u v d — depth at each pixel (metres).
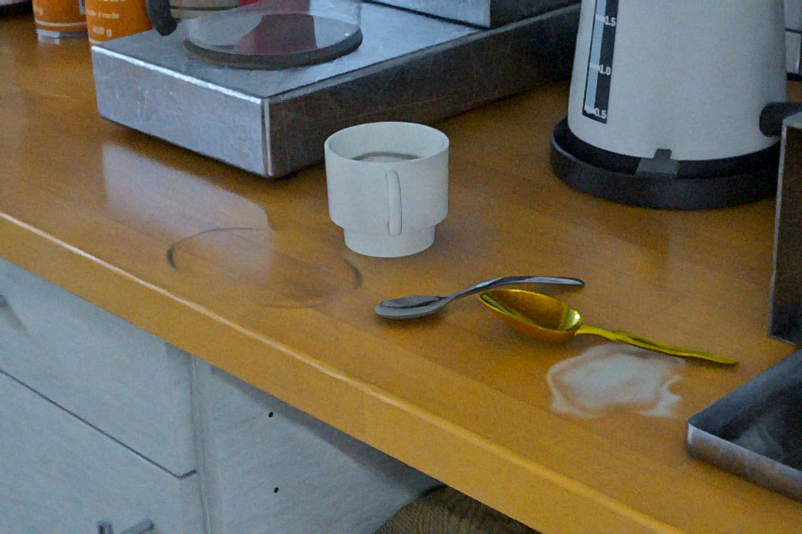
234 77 1.124
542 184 1.105
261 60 1.151
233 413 1.094
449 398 0.825
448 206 1.006
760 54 1.041
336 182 0.981
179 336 0.961
